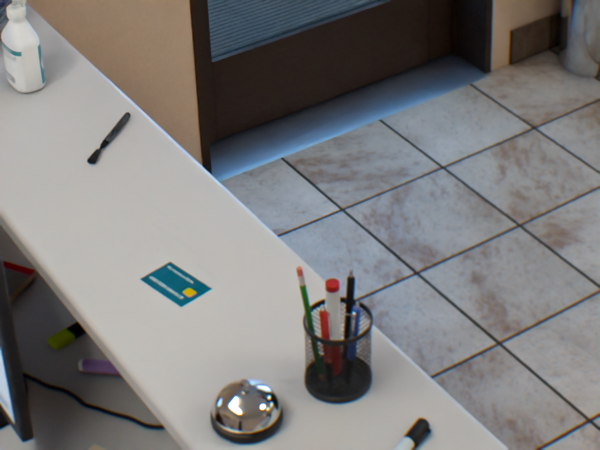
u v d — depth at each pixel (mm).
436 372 3281
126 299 1923
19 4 2372
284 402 1721
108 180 2170
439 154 4054
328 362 1681
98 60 3730
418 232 3753
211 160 4130
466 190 3891
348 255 3701
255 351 1808
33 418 2182
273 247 1991
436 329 3413
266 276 1937
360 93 4365
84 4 3646
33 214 2110
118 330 1868
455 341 3367
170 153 2218
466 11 4395
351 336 1668
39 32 2588
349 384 1732
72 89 2408
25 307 2422
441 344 3364
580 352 3274
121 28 3724
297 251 3737
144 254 2005
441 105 4273
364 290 3572
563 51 4358
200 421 1706
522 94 4281
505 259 3614
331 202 3909
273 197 3955
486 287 3527
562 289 3483
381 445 1638
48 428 2160
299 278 1667
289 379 1756
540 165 3954
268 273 1943
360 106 4302
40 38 2569
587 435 3034
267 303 1888
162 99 3871
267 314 1868
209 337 1840
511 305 3455
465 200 3852
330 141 4166
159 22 3771
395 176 3984
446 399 1692
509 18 4364
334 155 4102
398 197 3897
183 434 1694
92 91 2397
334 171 4034
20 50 2368
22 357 2310
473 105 4256
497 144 4070
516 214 3772
